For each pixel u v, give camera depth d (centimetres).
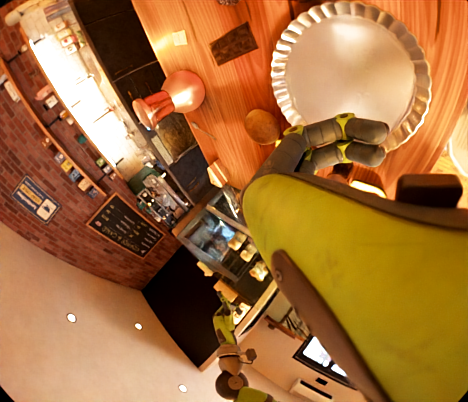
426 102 10.3
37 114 72.6
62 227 135.0
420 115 12.3
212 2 18.2
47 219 116.0
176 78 34.0
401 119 16.3
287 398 157.0
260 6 16.0
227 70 32.0
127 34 77.9
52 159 108.0
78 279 144.1
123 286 234.3
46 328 51.1
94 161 151.4
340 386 155.0
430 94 9.2
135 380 78.3
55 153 109.1
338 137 8.6
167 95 34.9
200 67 35.4
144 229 241.1
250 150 51.1
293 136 9.3
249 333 306.8
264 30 19.8
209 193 84.4
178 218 273.2
